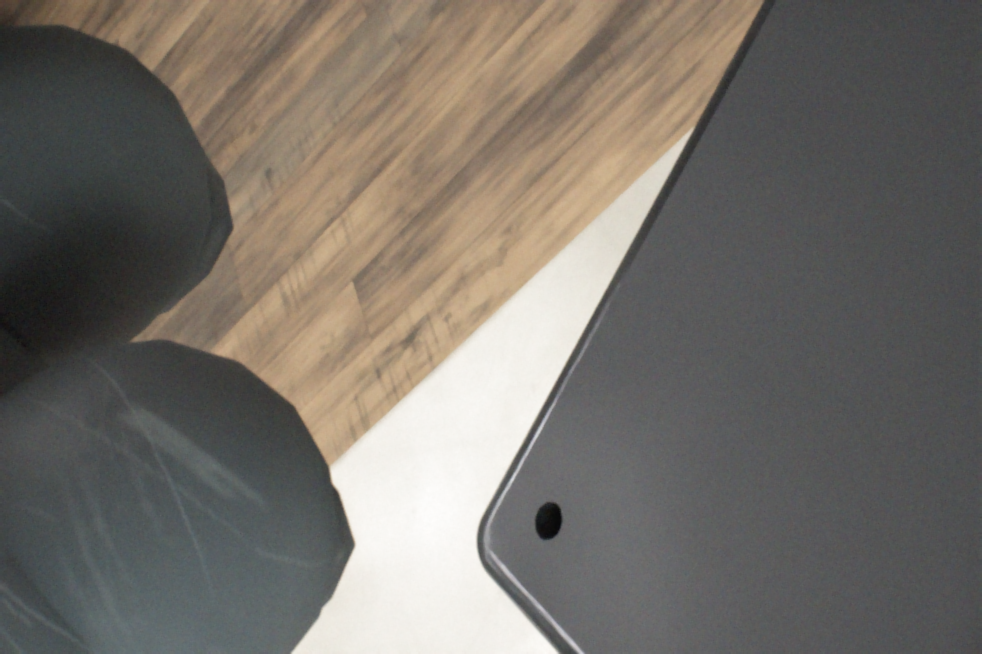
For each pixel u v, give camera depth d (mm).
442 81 1807
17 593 64
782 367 202
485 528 230
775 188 207
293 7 2008
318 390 1859
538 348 321
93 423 66
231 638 66
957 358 186
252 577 66
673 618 206
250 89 2038
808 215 203
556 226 1659
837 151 202
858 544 191
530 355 322
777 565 198
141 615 64
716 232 212
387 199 1835
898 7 199
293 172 1954
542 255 1665
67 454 65
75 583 64
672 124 1580
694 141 217
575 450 221
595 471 219
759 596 198
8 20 2476
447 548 328
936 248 190
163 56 2177
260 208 1985
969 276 187
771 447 201
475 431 328
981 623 179
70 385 67
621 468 216
